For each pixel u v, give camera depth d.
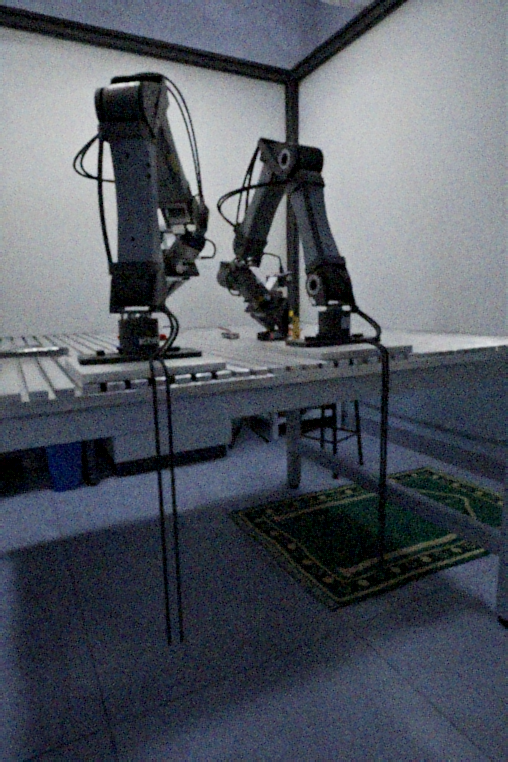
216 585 1.403
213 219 1.805
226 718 0.959
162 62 1.641
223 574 1.458
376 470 2.289
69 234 1.585
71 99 1.531
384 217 1.507
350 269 1.678
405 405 2.582
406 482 2.124
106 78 1.569
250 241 1.117
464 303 1.277
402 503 1.482
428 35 1.294
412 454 2.505
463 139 1.231
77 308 1.629
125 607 1.313
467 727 0.926
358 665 1.088
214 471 2.327
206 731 0.931
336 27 2.774
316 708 0.977
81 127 1.556
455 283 1.296
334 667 1.084
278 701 0.996
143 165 0.714
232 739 0.913
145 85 0.689
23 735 0.932
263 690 1.025
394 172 1.451
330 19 2.814
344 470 1.732
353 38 1.534
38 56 1.474
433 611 1.266
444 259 1.320
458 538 1.629
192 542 1.654
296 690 1.023
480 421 2.174
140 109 0.692
